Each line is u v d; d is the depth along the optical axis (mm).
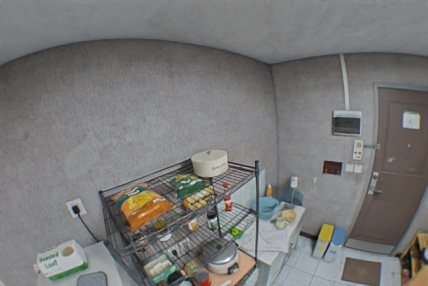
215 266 758
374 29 368
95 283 241
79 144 484
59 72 370
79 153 485
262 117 1463
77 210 443
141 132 693
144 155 711
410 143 560
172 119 807
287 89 1500
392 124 711
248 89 1270
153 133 738
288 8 457
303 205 1652
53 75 351
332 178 1315
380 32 361
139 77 651
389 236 689
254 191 1477
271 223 1225
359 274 707
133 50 602
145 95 687
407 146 592
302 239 1641
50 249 225
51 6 130
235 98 1155
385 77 662
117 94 588
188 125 882
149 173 735
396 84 582
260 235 1102
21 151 266
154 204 422
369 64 754
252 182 1429
